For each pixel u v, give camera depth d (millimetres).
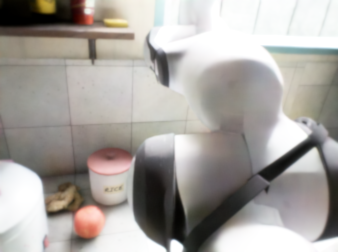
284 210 221
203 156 236
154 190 226
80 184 941
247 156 233
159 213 221
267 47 914
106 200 851
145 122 954
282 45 924
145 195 228
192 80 283
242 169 227
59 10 733
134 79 870
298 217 223
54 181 944
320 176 228
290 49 939
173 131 1000
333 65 1033
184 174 228
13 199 562
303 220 225
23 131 863
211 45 292
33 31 593
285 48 932
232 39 288
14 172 631
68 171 974
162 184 225
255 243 176
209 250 192
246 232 190
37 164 931
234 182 222
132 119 936
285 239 180
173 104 947
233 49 263
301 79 1028
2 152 880
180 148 246
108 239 752
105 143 956
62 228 773
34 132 874
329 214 224
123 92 882
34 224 600
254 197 209
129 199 254
